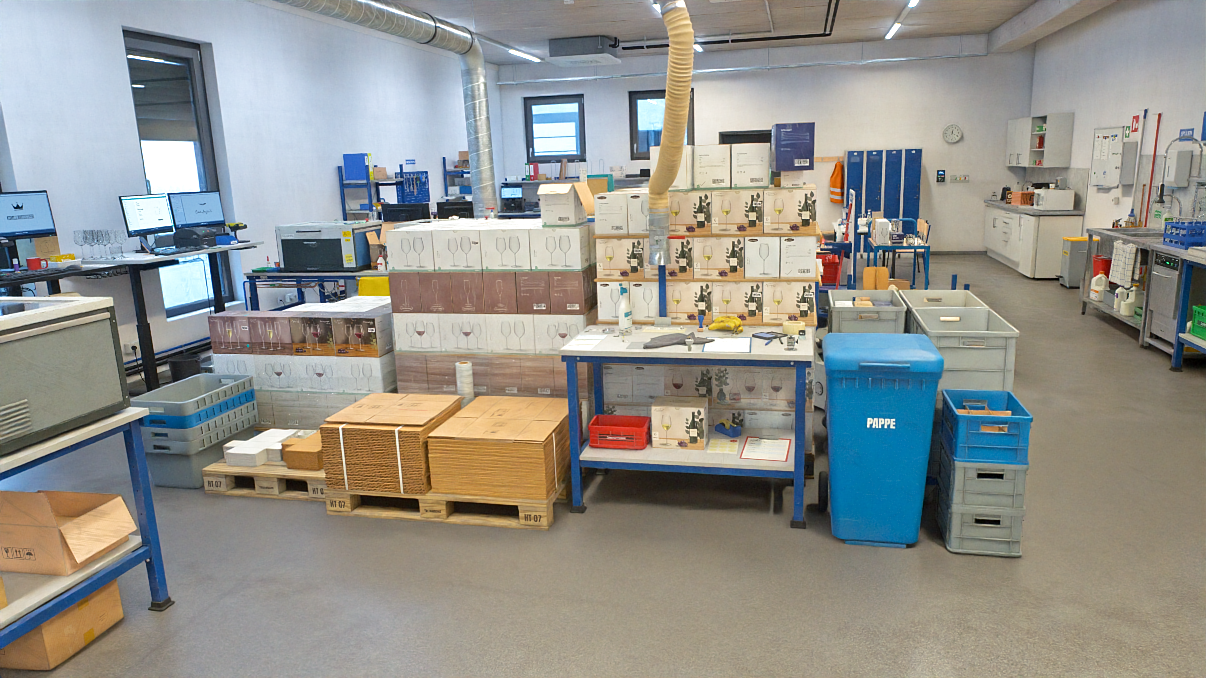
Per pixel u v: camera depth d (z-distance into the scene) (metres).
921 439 3.423
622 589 3.330
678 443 4.061
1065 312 8.585
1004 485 3.418
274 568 3.609
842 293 5.040
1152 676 2.671
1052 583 3.262
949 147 13.352
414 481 3.995
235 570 3.603
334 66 9.630
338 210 9.764
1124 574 3.311
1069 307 8.844
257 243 7.195
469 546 3.754
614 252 4.374
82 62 6.265
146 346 6.399
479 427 4.055
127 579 3.556
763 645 2.914
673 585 3.347
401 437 3.963
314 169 9.269
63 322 2.843
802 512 3.814
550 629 3.061
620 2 9.333
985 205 13.227
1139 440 4.802
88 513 3.062
